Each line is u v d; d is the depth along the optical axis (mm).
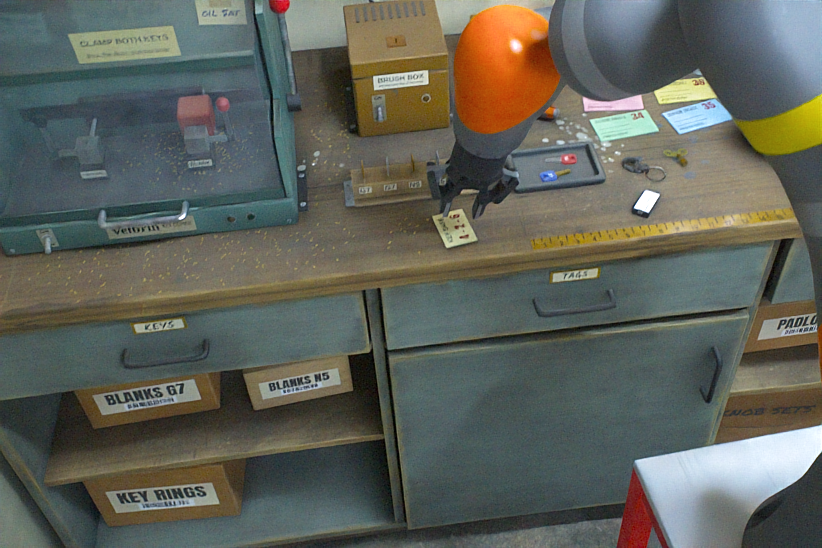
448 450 1746
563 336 1541
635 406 1709
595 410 1704
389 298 1417
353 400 1813
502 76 1049
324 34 1764
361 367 1868
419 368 1553
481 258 1366
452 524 2076
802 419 2000
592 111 1595
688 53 887
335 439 1752
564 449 1789
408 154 1542
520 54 1038
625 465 1856
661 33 875
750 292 1506
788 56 717
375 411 1792
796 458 1245
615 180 1468
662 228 1385
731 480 1226
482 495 1879
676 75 915
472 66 1069
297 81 1705
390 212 1445
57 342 1401
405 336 1488
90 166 1419
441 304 1441
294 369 1741
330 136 1587
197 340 1435
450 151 1542
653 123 1558
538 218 1417
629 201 1432
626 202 1431
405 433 1688
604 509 2084
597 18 894
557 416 1705
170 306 1362
